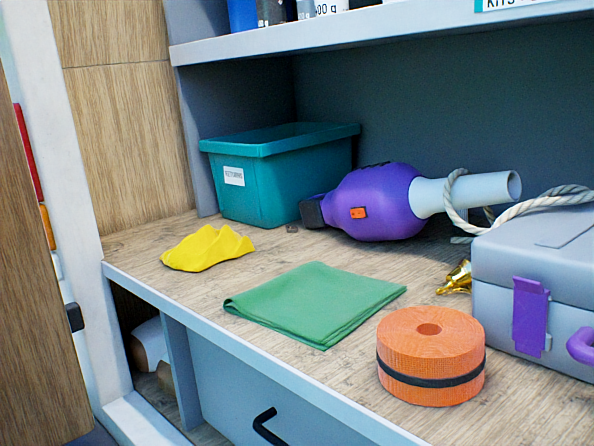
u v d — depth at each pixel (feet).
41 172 2.776
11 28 2.557
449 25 1.823
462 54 2.938
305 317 2.051
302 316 2.062
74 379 2.822
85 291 3.019
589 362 1.348
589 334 1.434
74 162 2.861
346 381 1.655
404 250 2.700
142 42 3.511
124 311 3.750
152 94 3.629
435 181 2.471
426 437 1.378
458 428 1.398
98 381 3.164
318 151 3.398
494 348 1.748
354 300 2.148
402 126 3.391
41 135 2.727
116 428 3.057
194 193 3.670
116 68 3.433
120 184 3.579
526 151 2.810
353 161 3.812
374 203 2.569
